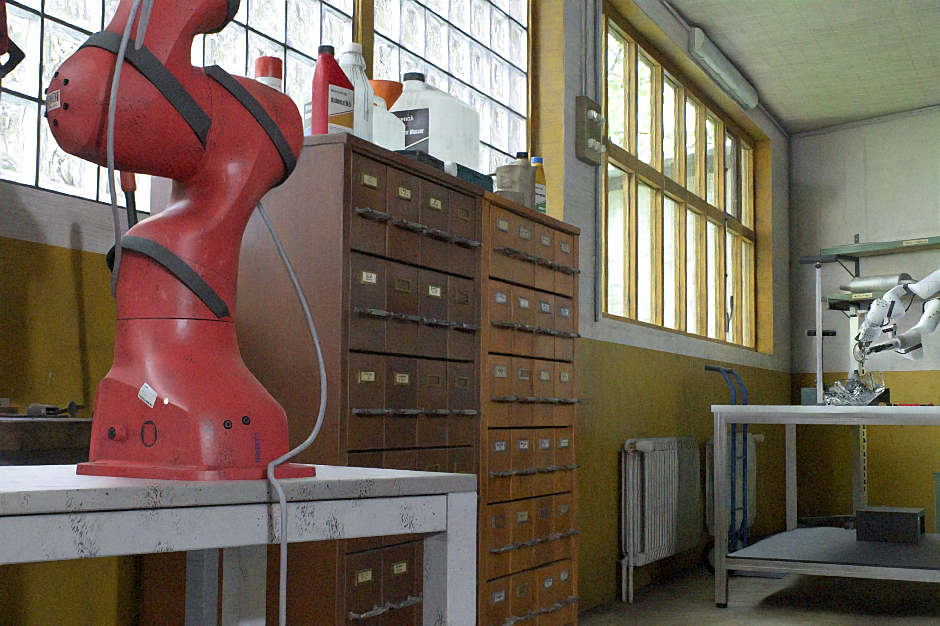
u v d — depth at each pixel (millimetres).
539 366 3709
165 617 2795
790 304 10375
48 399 2635
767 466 9383
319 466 1329
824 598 6065
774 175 9888
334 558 2629
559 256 3883
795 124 10103
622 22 6787
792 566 5629
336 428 2649
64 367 2680
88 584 2731
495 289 3423
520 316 3583
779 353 9908
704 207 8327
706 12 7309
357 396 2724
